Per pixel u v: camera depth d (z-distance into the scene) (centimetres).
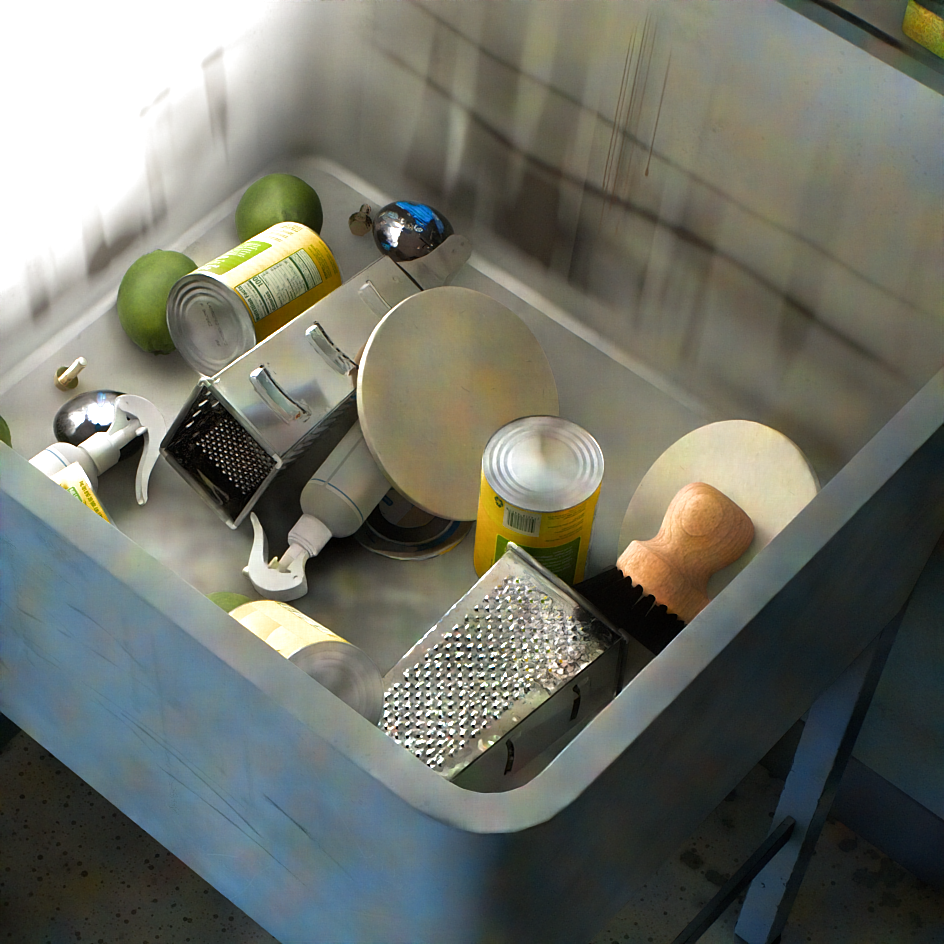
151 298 151.8
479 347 147.6
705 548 134.0
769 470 136.7
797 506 135.0
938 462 124.8
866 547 124.2
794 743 198.6
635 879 134.6
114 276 158.2
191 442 149.1
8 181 143.9
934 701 180.4
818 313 140.8
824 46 127.3
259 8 153.6
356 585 146.5
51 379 155.4
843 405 144.3
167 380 155.3
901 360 138.3
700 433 140.8
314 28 156.7
